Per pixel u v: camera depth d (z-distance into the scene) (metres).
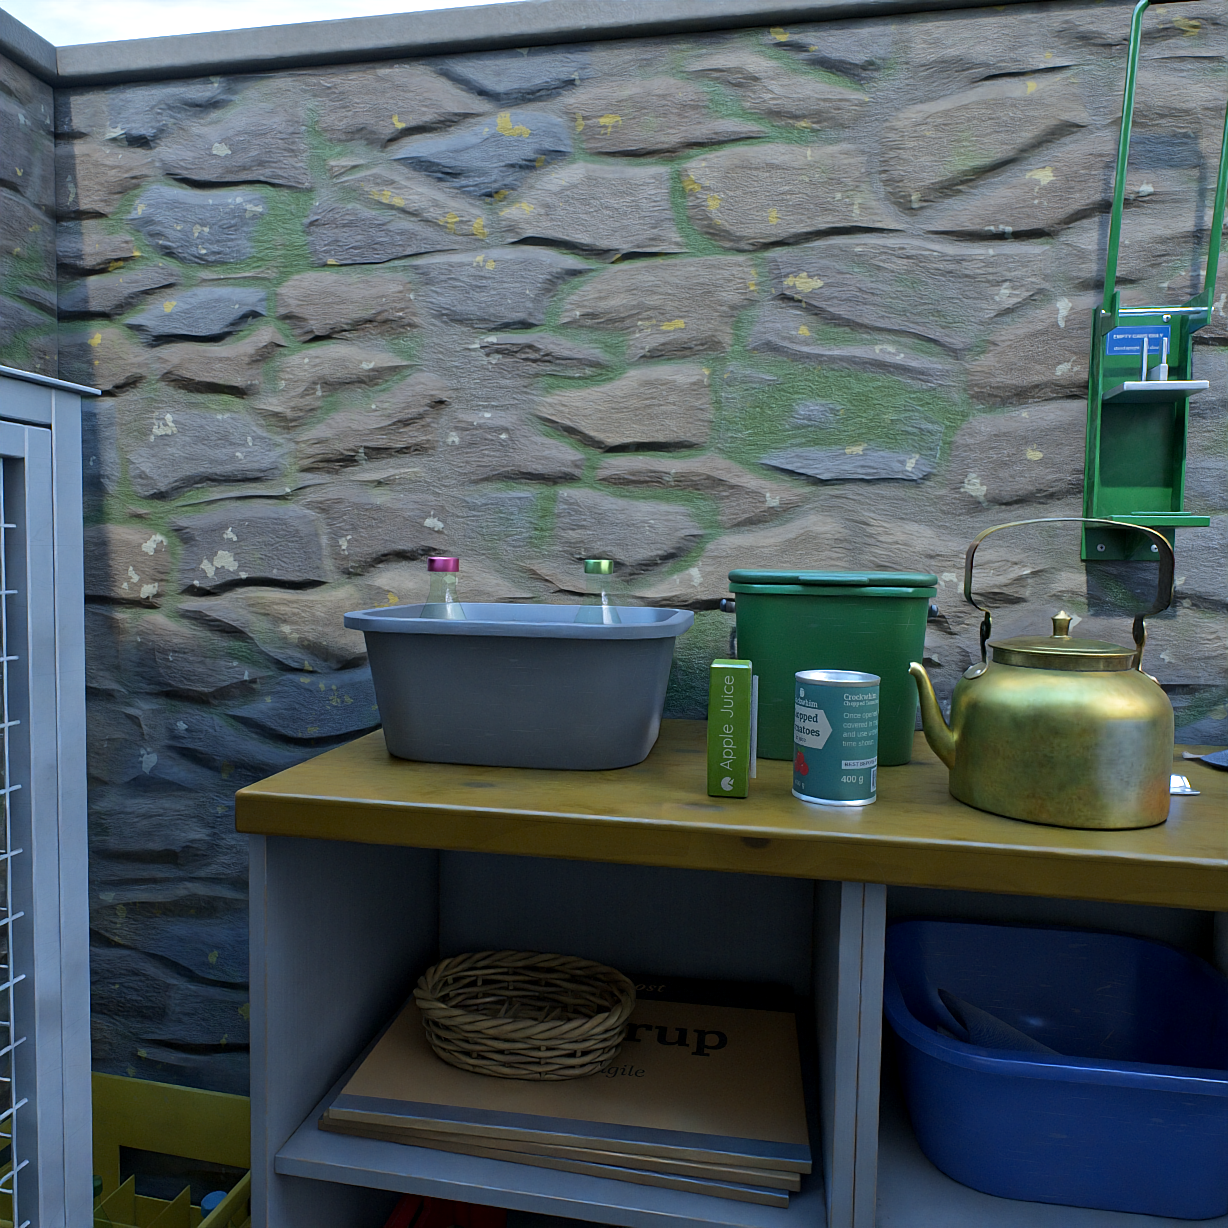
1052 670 0.770
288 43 1.253
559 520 1.238
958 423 1.137
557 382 1.228
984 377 1.129
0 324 1.261
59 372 1.368
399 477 1.277
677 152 1.183
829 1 1.121
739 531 1.194
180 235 1.319
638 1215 0.805
